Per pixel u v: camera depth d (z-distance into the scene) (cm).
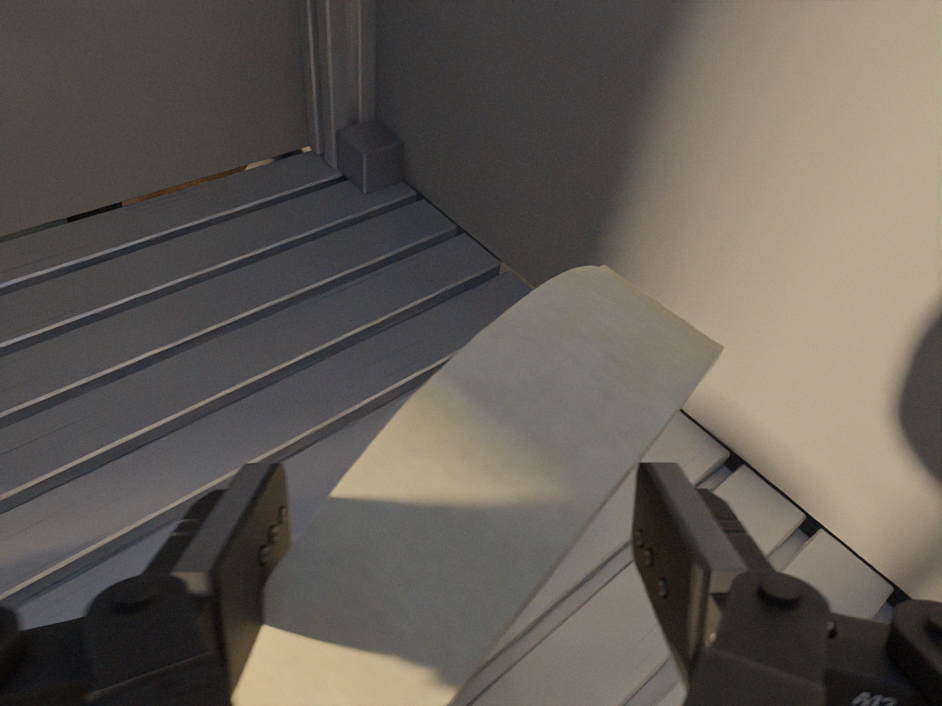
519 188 45.7
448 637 11.0
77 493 34.6
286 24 50.2
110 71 44.5
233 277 46.3
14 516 33.5
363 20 49.4
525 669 31.2
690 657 10.5
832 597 35.3
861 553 36.9
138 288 44.7
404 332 44.6
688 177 35.4
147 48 45.1
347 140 52.9
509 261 49.9
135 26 43.9
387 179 54.8
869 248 30.0
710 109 32.9
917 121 26.7
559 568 34.7
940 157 26.6
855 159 28.9
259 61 50.6
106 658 8.1
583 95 38.4
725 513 12.3
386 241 50.7
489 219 49.6
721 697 7.0
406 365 42.7
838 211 30.3
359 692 11.4
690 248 37.1
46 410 37.7
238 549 10.7
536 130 42.3
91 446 36.5
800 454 37.2
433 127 50.2
